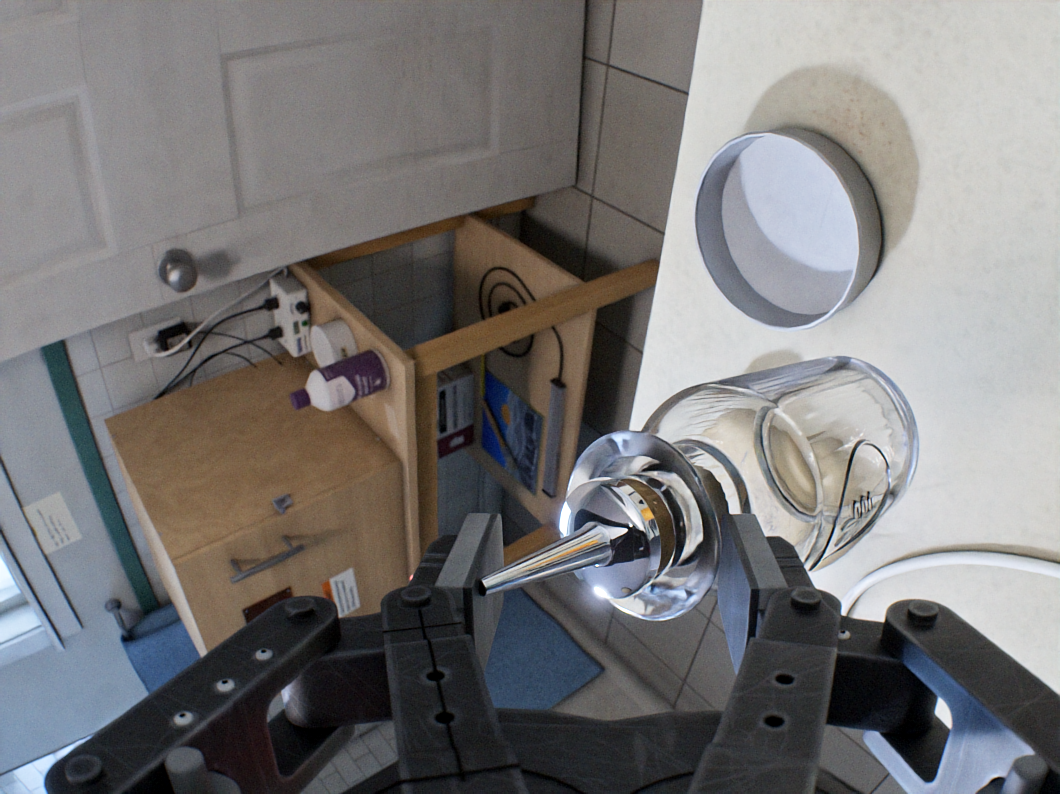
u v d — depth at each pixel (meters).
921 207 0.277
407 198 1.460
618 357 1.855
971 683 0.090
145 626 1.738
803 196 0.316
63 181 1.015
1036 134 0.229
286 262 1.347
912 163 0.273
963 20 0.234
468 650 0.099
